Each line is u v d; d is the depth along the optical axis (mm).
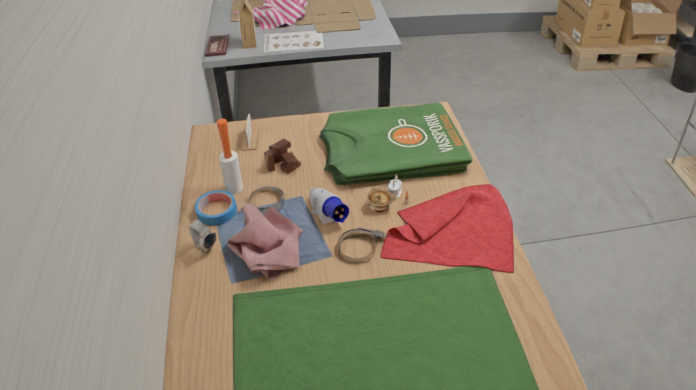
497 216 1250
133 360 797
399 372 950
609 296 2025
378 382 936
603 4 3205
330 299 1080
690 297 1985
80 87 704
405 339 1004
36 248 530
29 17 545
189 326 1038
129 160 916
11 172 491
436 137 1437
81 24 716
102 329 689
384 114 1515
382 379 940
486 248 1176
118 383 713
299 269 1148
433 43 3689
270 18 2051
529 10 3747
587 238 2270
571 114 3005
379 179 1355
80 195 675
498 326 1017
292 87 3272
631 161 2670
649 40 3394
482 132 2880
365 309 1060
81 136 697
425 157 1365
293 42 1959
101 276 717
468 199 1288
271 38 1991
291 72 3414
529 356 967
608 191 2498
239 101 3169
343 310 1059
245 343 1003
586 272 2126
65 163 634
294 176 1381
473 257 1157
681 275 2077
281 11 2125
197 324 1042
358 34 1999
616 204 2427
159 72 1203
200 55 1851
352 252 1181
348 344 999
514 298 1072
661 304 1973
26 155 528
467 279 1109
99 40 794
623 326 1911
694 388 1667
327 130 1476
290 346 998
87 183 705
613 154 2717
